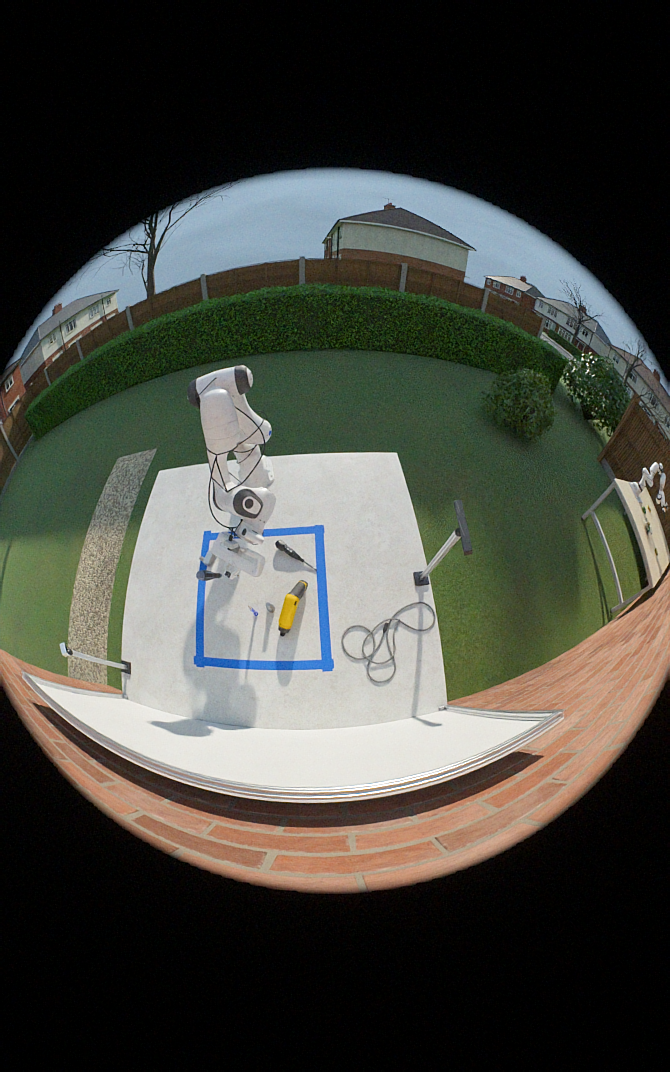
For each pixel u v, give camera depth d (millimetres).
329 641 964
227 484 870
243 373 685
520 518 2153
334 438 2542
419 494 2230
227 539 824
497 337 3248
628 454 2093
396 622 995
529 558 1941
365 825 214
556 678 846
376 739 582
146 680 806
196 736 520
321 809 289
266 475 1280
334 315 3134
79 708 318
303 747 544
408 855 94
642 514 1346
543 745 292
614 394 2345
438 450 2528
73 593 1612
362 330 3486
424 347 3712
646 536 1192
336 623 1001
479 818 140
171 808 166
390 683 881
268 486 1318
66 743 148
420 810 236
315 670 906
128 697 741
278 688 863
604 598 1682
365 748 507
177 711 760
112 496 2192
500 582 1835
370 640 969
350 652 944
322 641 963
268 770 354
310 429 2606
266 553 1139
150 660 857
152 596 1006
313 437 2544
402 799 300
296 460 1408
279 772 349
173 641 916
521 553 1966
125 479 2308
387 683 882
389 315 3180
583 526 2150
